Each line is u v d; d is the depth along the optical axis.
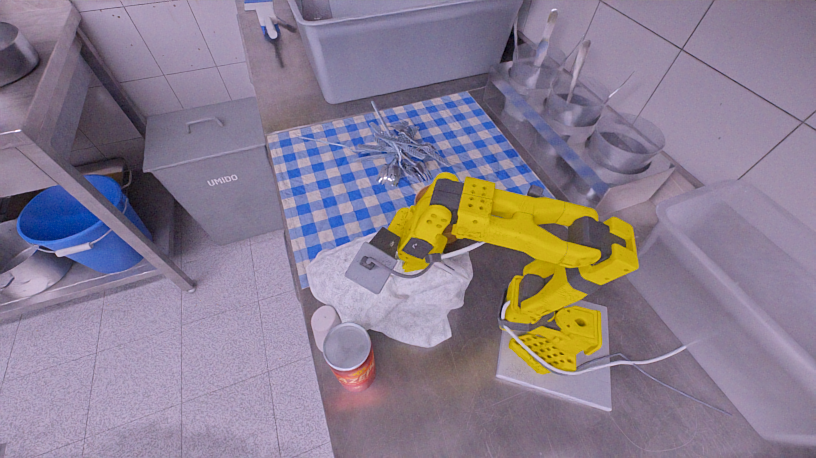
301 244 0.598
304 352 1.339
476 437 0.434
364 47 0.741
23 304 1.207
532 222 0.308
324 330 0.436
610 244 0.305
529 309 0.386
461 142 0.761
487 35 0.827
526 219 0.309
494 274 0.570
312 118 0.805
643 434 0.438
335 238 0.606
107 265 1.228
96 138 1.495
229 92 1.548
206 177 1.289
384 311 0.431
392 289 0.438
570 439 0.434
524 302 0.395
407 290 0.444
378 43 0.745
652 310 0.537
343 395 0.460
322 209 0.644
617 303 0.543
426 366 0.483
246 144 1.250
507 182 0.692
